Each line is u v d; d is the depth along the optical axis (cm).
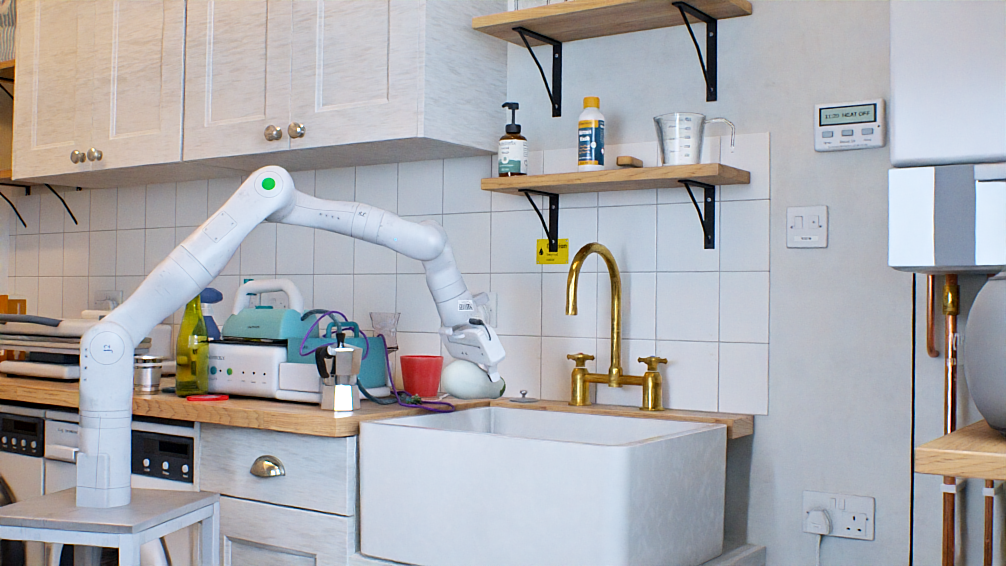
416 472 203.9
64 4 320.2
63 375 287.4
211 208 325.1
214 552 207.0
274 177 205.6
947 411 196.7
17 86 332.3
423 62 239.0
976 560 200.9
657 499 190.2
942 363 205.5
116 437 193.4
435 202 276.0
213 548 206.7
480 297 217.8
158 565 244.2
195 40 283.6
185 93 285.3
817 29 220.9
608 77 248.9
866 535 212.0
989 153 173.6
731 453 229.7
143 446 251.9
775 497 223.8
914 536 207.6
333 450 216.4
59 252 370.1
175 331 333.4
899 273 210.5
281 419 219.4
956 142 176.5
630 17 232.6
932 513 205.8
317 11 258.2
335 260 295.4
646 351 240.8
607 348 246.5
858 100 213.5
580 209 251.4
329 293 296.4
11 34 364.0
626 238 244.4
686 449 199.6
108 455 192.3
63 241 368.9
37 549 277.1
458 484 198.2
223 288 321.1
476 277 268.0
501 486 192.7
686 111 237.5
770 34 226.7
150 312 201.1
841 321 216.9
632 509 182.6
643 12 228.5
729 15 229.6
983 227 173.4
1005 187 171.6
